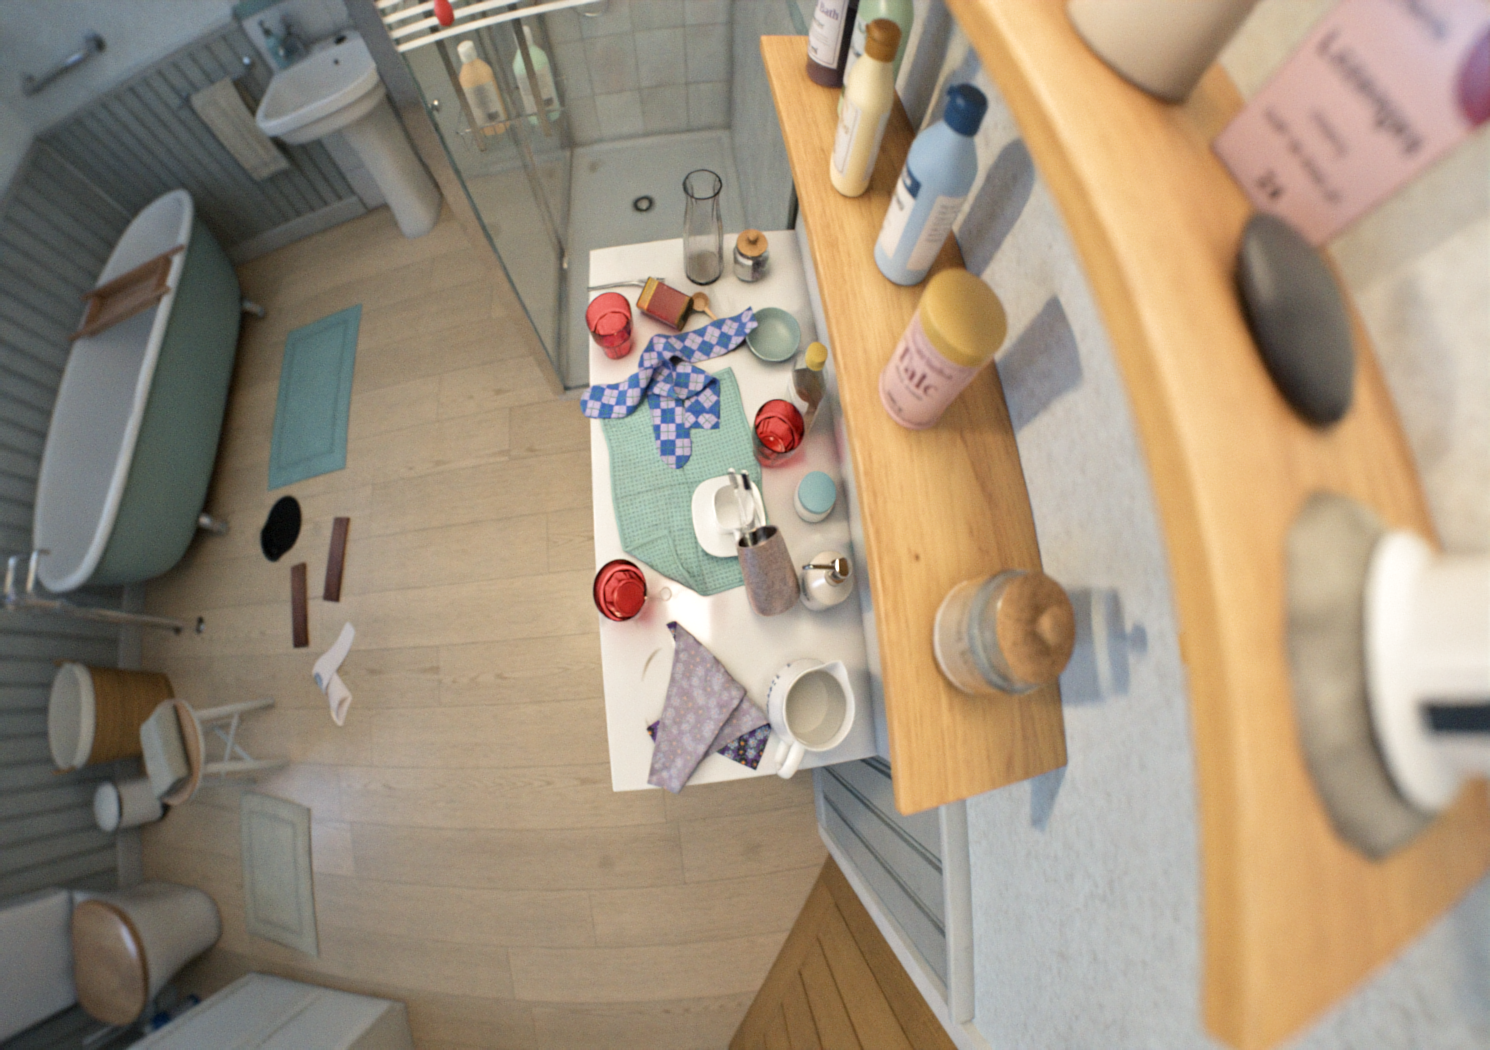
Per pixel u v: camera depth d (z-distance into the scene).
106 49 0.913
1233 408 0.109
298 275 1.957
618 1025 1.349
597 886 1.457
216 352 1.565
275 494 1.719
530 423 1.778
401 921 1.398
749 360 0.905
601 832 1.495
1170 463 0.114
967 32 0.165
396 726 1.547
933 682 0.384
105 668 1.252
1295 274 0.100
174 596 1.616
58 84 0.913
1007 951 0.444
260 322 1.905
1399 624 0.074
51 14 0.753
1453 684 0.060
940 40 0.410
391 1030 1.210
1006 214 0.383
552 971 1.386
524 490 1.726
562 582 1.661
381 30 0.543
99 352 1.329
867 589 0.770
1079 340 0.324
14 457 1.036
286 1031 1.005
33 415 1.105
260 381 1.834
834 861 1.405
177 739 1.063
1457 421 0.094
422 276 1.928
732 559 0.829
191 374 1.427
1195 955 0.210
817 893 1.394
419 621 1.625
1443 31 0.058
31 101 0.905
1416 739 0.068
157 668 1.544
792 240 0.965
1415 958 0.097
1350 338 0.097
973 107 0.285
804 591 0.760
